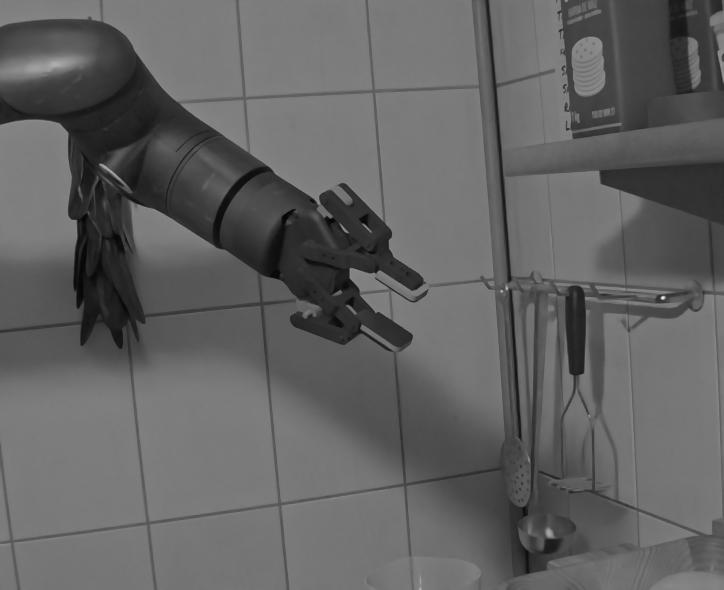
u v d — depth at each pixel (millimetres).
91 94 905
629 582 1242
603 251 1600
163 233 1707
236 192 971
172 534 1728
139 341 1702
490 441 1886
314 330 985
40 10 1636
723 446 1371
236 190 969
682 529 1471
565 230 1696
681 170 1145
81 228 1604
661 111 970
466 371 1868
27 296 1648
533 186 1776
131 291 1608
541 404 1641
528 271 1821
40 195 1648
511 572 1909
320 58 1771
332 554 1809
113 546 1701
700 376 1406
